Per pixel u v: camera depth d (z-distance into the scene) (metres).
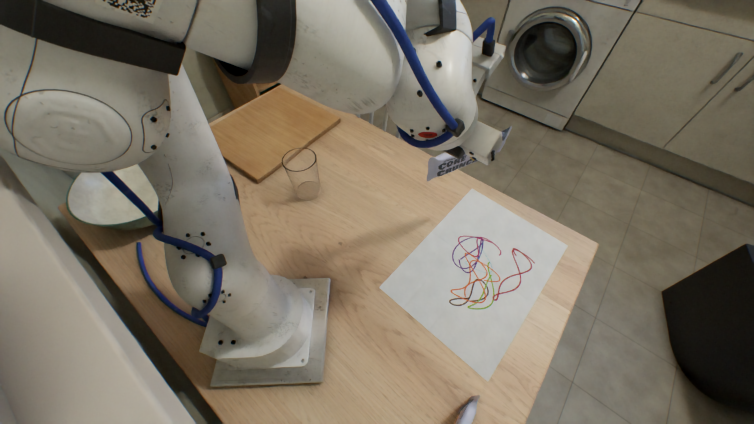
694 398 1.106
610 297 1.331
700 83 1.433
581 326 1.255
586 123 1.925
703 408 1.088
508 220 0.672
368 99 0.207
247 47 0.155
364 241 0.635
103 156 0.158
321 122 0.844
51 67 0.129
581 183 1.735
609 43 1.549
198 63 1.618
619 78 1.617
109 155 0.159
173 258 0.288
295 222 0.661
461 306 0.555
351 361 0.498
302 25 0.156
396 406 0.461
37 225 0.141
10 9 0.111
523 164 1.821
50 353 0.107
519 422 0.451
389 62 0.196
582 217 1.590
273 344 0.430
